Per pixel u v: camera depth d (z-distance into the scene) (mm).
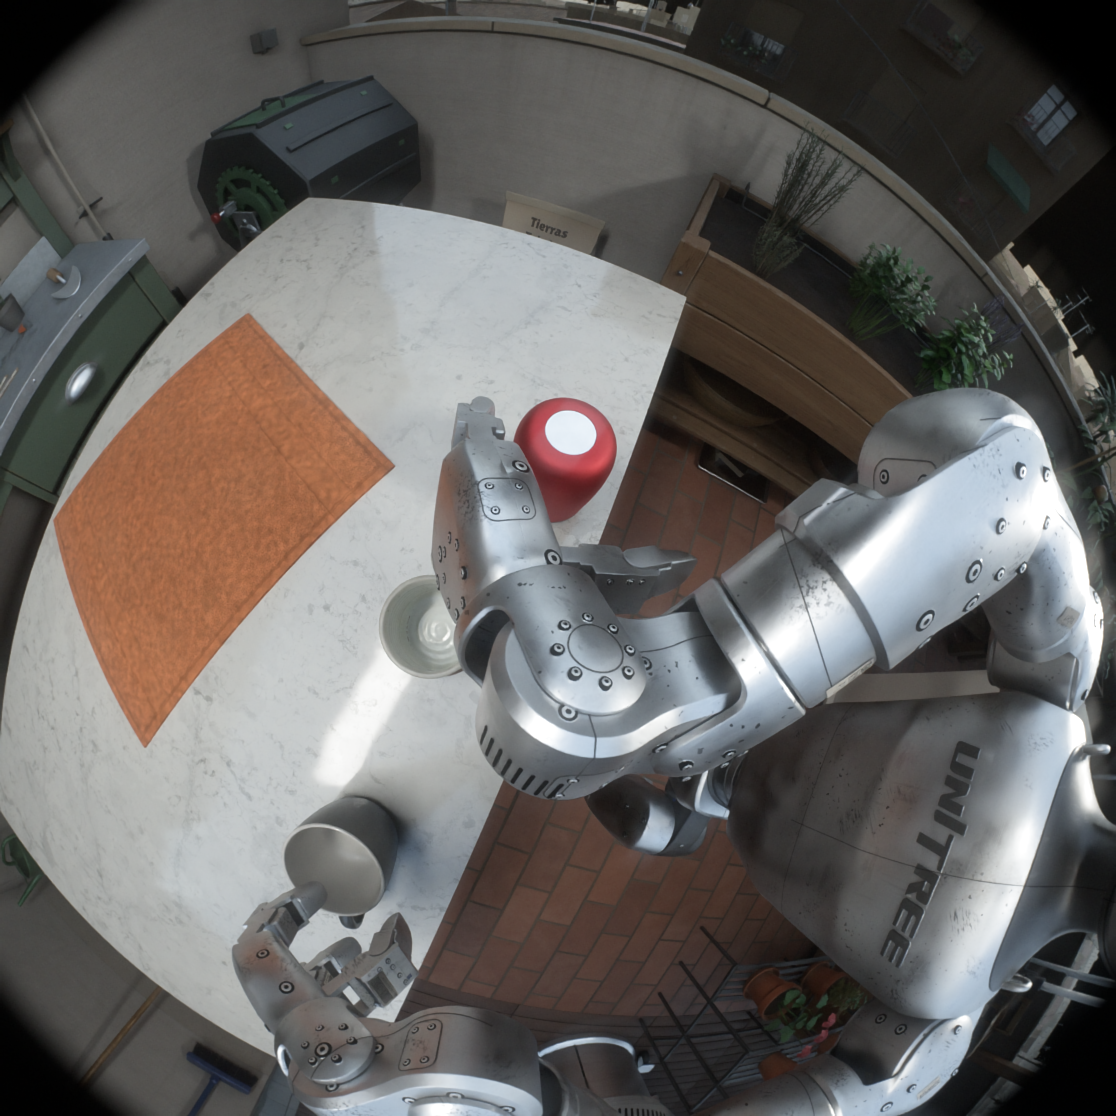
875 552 82
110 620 285
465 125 787
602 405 447
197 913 224
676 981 915
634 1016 853
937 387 613
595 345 470
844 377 666
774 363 739
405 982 132
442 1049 62
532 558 140
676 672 116
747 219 744
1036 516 63
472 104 706
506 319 459
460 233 495
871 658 93
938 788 130
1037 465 60
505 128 783
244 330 396
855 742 214
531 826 1020
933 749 148
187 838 253
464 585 147
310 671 331
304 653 333
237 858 263
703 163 725
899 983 77
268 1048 169
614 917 972
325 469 373
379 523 375
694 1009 878
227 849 263
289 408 382
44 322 252
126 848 220
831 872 166
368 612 354
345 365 409
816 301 687
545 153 850
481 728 117
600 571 169
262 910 152
